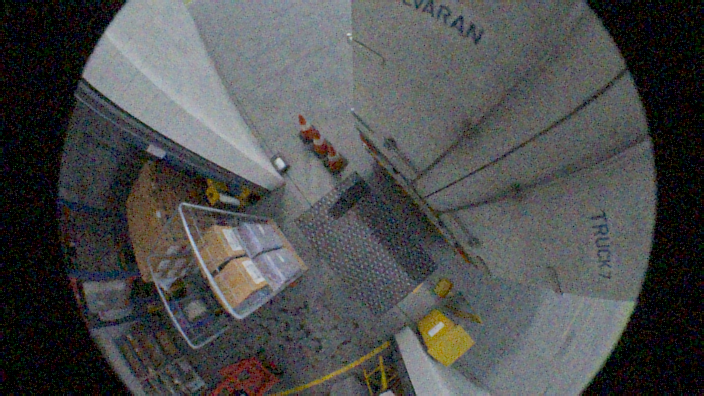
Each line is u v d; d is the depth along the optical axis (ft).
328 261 5.005
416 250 5.042
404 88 2.591
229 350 6.169
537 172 1.458
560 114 0.826
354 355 6.386
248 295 3.521
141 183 3.753
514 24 0.638
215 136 3.343
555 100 0.799
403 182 5.730
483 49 1.116
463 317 5.923
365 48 2.454
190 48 4.447
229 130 4.508
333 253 5.052
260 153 6.957
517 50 0.822
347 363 6.284
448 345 4.490
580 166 0.836
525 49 0.743
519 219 2.146
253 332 6.531
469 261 5.160
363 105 4.141
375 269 4.956
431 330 5.462
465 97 1.786
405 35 1.718
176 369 4.145
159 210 3.761
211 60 10.125
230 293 3.501
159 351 4.033
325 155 8.105
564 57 0.441
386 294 4.808
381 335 6.601
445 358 4.368
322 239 5.128
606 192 0.552
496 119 1.606
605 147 0.445
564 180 1.052
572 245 1.219
